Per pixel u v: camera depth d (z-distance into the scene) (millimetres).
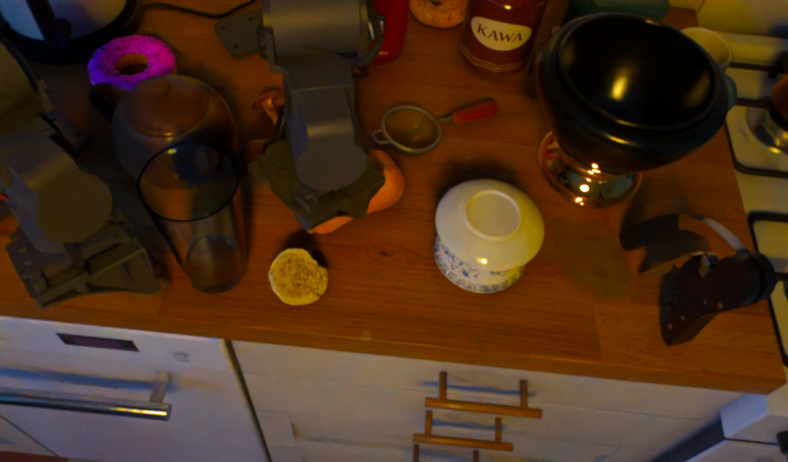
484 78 897
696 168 837
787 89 894
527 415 767
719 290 602
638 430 913
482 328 698
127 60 845
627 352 695
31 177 467
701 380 701
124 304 685
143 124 681
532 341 694
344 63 540
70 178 484
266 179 663
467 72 901
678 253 766
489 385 815
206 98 709
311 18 498
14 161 478
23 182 471
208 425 1062
